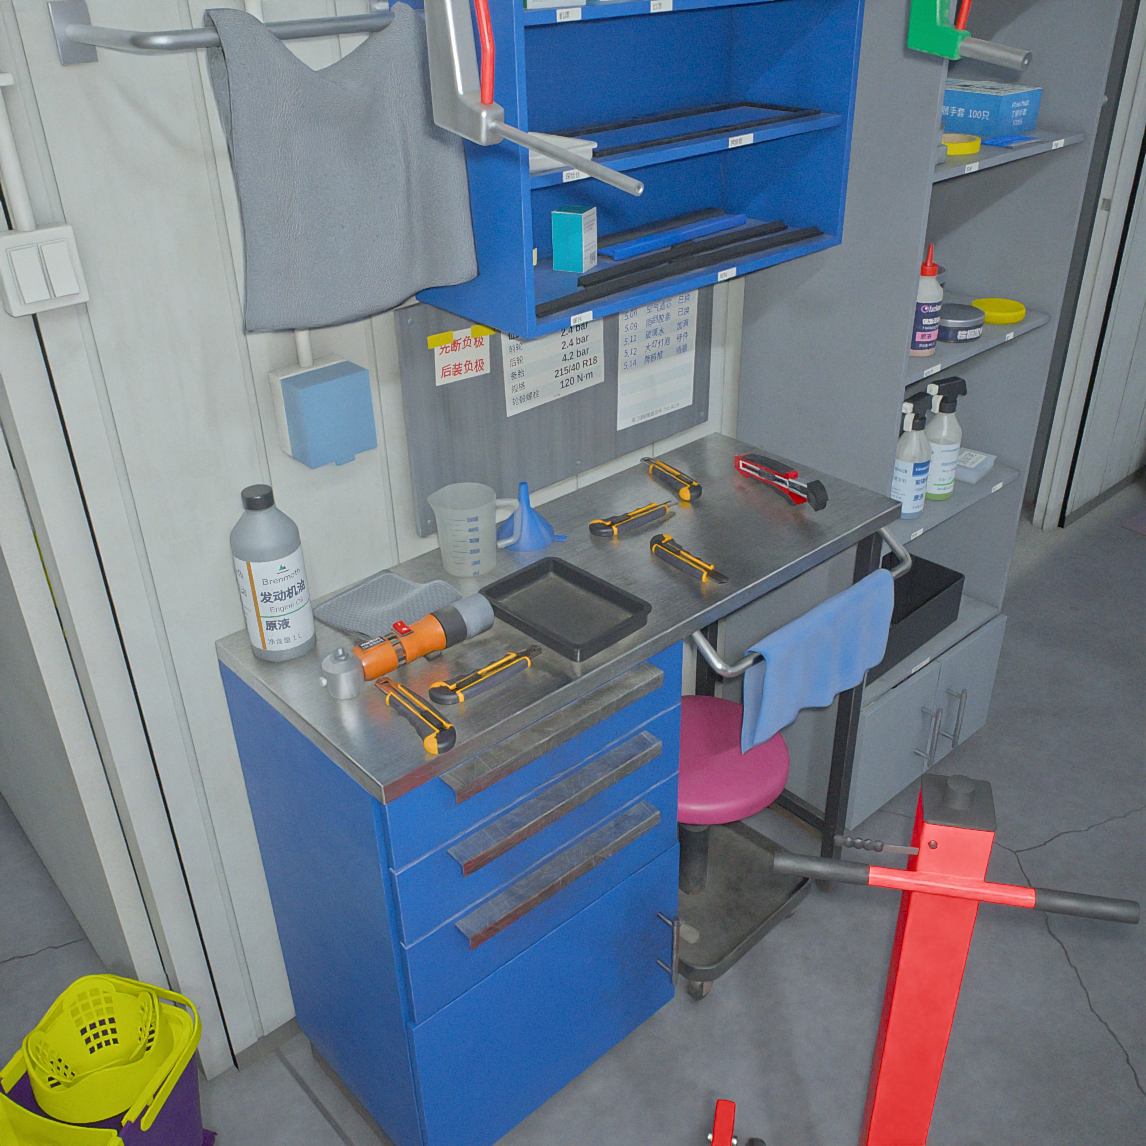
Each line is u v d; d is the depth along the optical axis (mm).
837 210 1740
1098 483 3655
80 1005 1701
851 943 2184
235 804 1746
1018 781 2573
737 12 1749
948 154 1837
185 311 1405
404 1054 1565
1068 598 3238
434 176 1310
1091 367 3336
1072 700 2827
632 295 1514
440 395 1680
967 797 1044
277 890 1751
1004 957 2146
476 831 1445
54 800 1901
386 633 1524
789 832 2448
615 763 1556
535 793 1499
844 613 1751
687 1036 2012
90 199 1282
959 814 1045
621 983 1841
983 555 2451
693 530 1790
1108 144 3175
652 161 1456
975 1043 1987
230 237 1408
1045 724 2747
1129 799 2513
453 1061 1600
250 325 1211
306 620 1495
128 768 1616
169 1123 1674
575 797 1505
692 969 2012
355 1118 1890
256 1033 1970
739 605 1642
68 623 1503
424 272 1367
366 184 1254
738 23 1754
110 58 1242
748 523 1806
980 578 2478
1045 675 2920
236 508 1555
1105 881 2306
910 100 1666
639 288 1541
